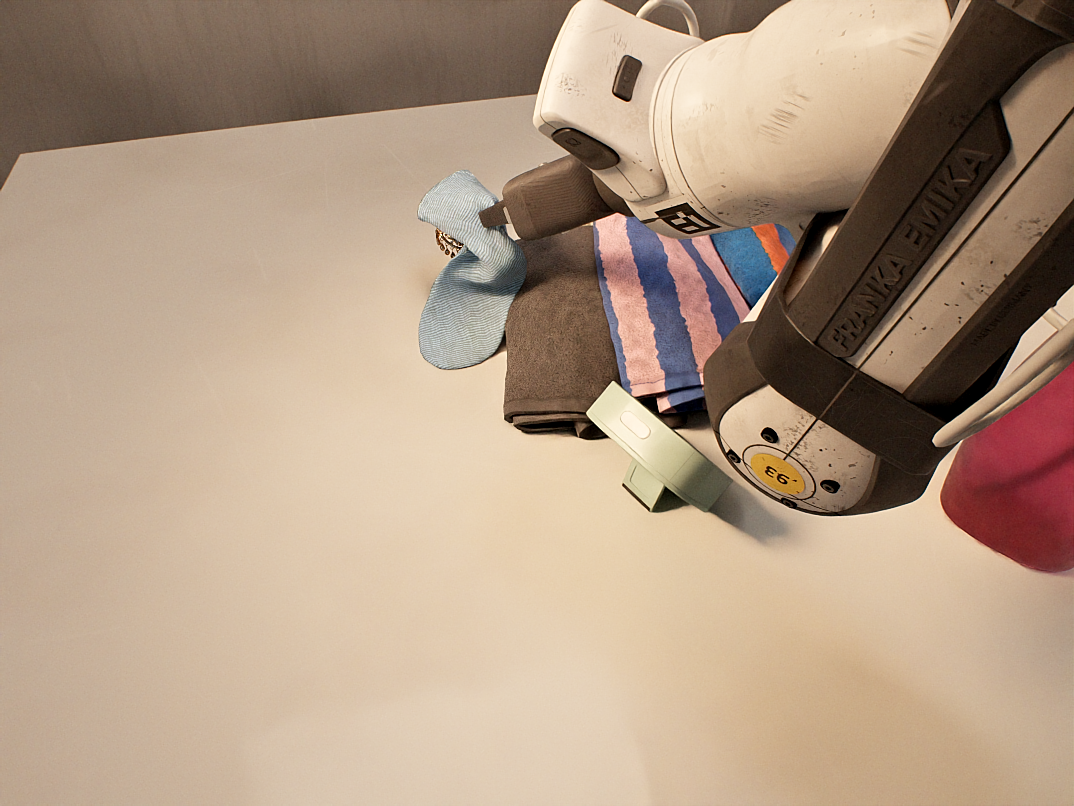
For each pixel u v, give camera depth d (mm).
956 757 385
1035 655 424
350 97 1054
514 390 547
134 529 490
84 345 621
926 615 443
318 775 381
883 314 224
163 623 442
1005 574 463
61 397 577
